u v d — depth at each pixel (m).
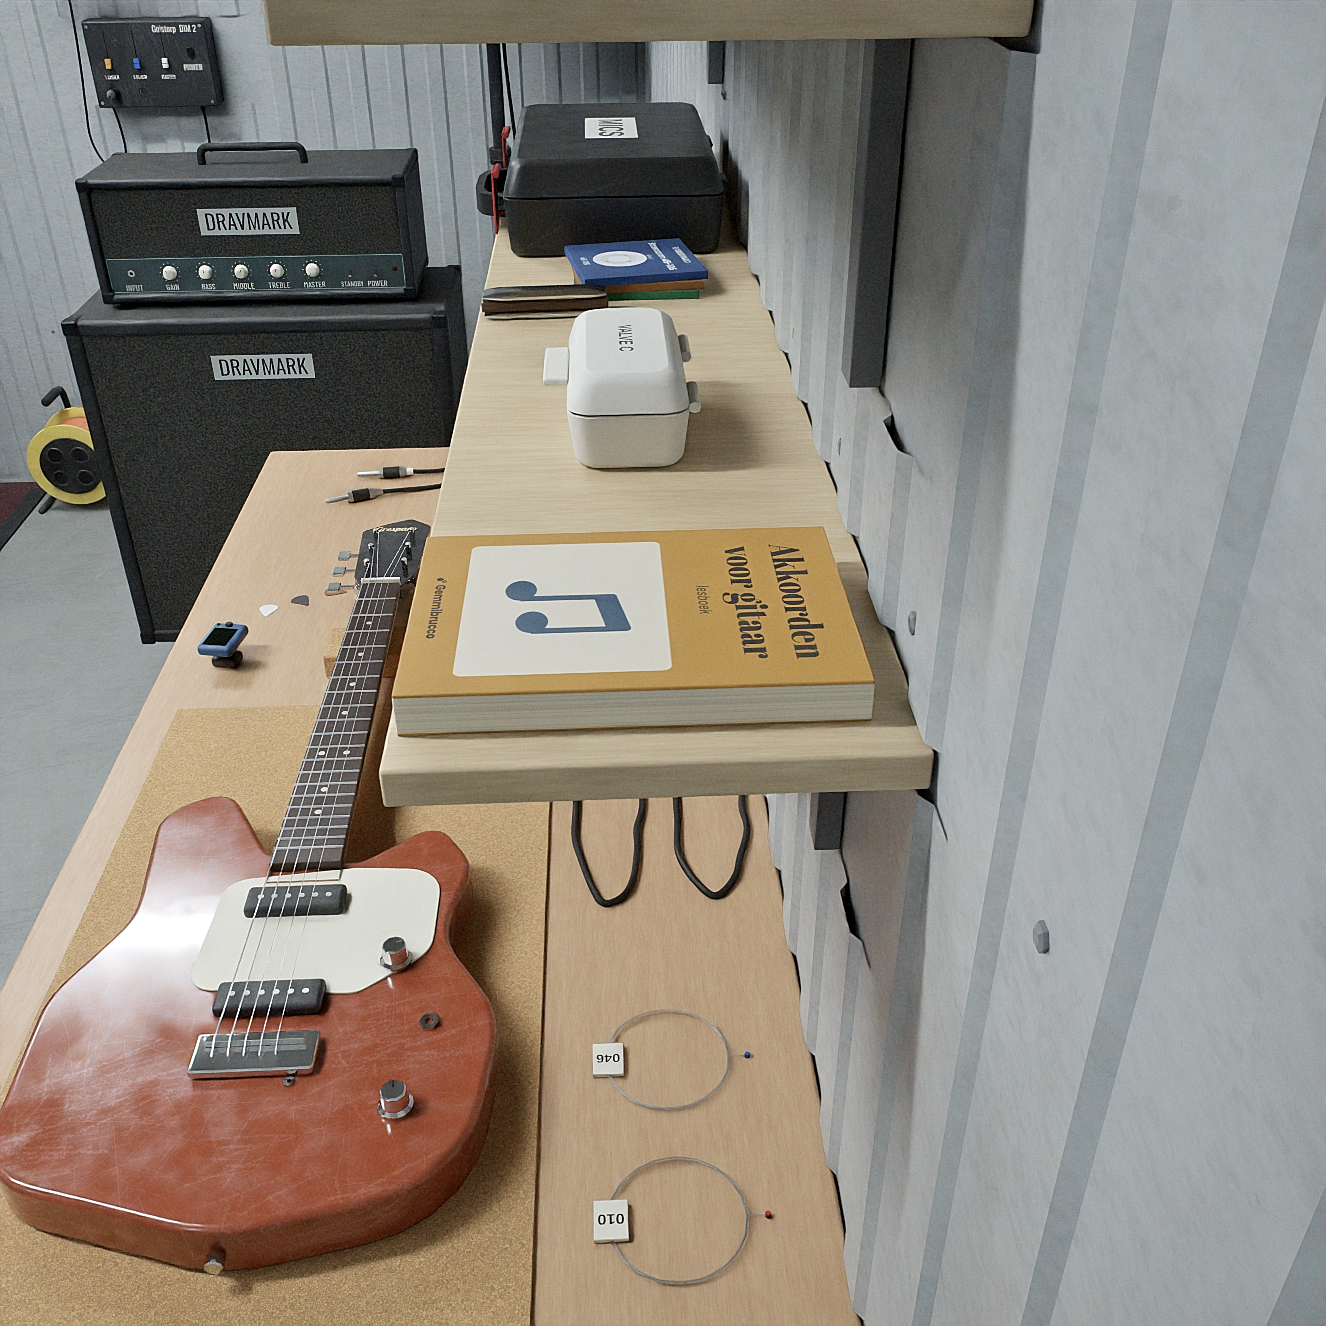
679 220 1.195
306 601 1.520
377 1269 0.814
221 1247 0.796
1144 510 0.340
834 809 0.798
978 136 0.457
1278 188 0.257
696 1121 0.910
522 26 0.406
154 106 3.353
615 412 0.787
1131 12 0.325
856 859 0.771
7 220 3.550
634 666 0.584
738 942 1.055
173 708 1.339
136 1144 0.840
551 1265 0.820
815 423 0.829
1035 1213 0.430
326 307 2.639
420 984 0.954
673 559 0.668
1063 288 0.378
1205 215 0.301
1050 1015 0.409
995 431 0.468
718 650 0.595
